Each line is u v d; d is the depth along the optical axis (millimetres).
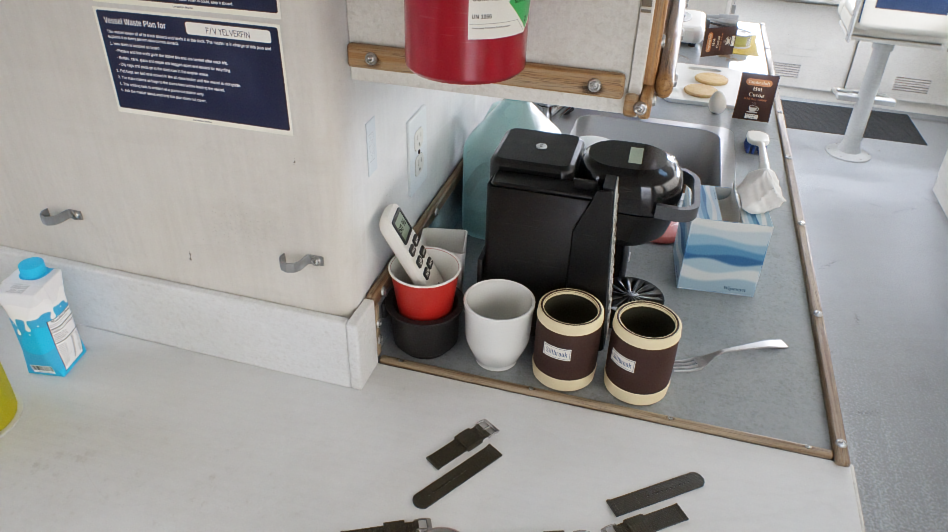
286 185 804
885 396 2246
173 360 969
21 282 879
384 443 857
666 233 1249
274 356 941
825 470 836
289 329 906
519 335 922
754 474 829
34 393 910
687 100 1801
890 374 2333
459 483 808
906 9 3117
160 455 832
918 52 4106
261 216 839
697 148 1692
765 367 985
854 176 3549
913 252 2967
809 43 4250
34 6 771
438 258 981
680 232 1168
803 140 3903
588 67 690
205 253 897
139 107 803
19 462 817
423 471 824
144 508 771
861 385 2286
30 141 880
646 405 920
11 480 795
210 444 849
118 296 967
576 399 918
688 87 1855
